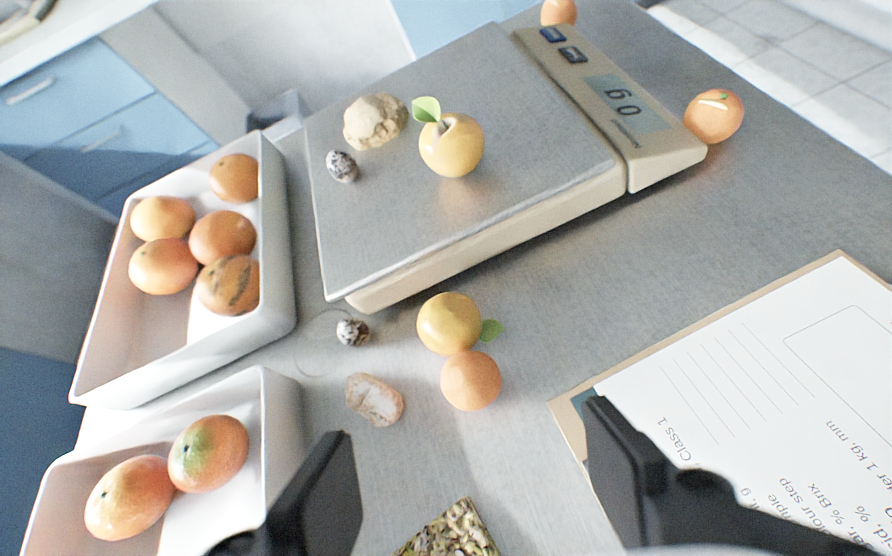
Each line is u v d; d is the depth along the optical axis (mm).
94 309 2053
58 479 341
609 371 285
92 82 1386
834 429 232
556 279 337
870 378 239
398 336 357
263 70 2028
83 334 1973
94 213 2324
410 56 2203
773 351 260
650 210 343
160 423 344
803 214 301
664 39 443
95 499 307
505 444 285
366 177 377
